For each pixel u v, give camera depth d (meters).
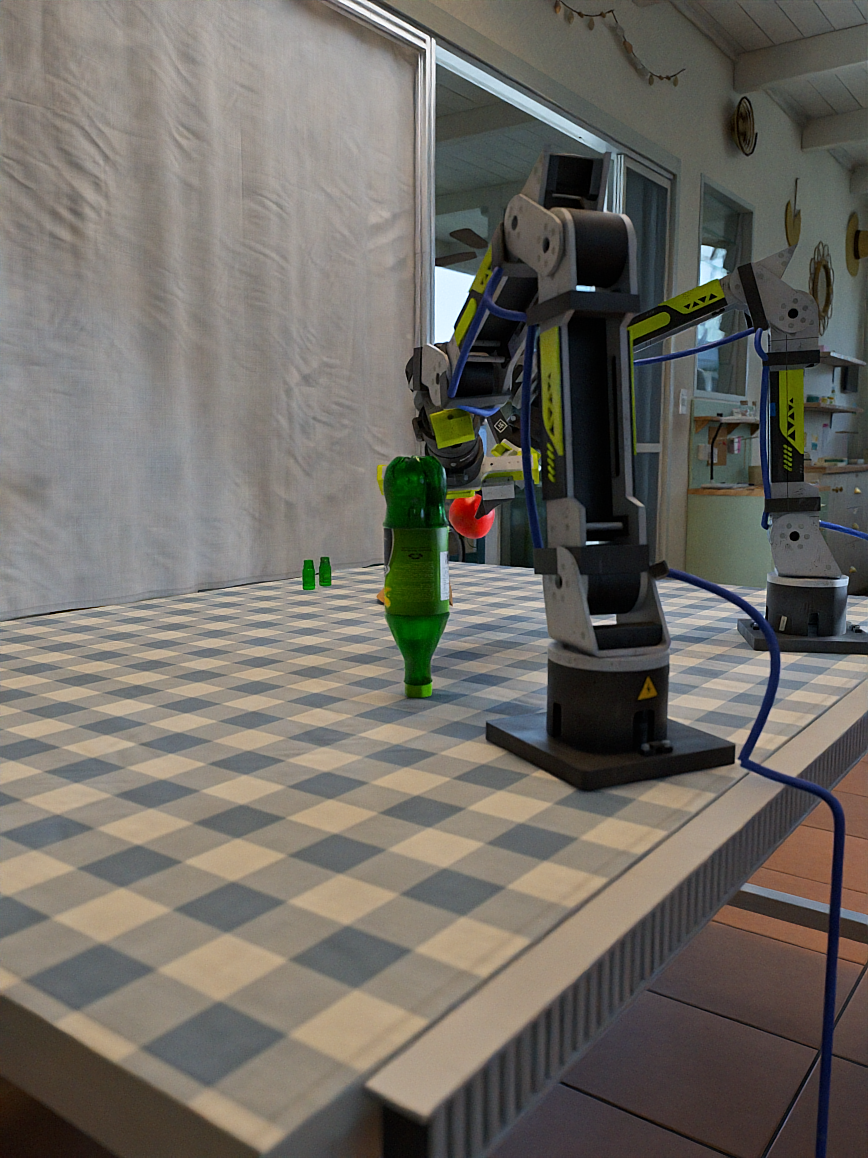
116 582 1.487
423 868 0.552
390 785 0.689
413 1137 0.363
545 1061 0.435
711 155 4.700
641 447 4.349
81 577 1.450
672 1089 1.511
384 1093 0.364
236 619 1.360
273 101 1.674
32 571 1.393
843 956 1.910
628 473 0.768
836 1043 1.629
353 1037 0.393
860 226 7.100
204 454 1.626
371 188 1.918
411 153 1.993
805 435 6.363
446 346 0.967
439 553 0.904
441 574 0.908
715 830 0.616
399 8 2.747
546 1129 1.422
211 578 1.659
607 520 0.787
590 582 0.736
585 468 0.789
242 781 0.696
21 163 1.329
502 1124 0.405
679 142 4.384
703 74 4.545
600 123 3.760
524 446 0.787
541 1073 0.426
